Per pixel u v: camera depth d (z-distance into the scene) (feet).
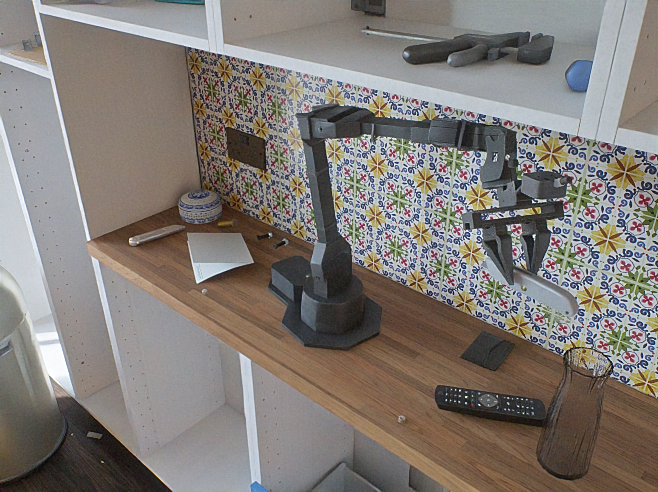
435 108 3.826
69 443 7.142
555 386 3.647
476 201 3.881
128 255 4.991
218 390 7.094
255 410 4.381
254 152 5.176
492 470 3.115
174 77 5.317
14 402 6.354
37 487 6.611
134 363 5.985
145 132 5.281
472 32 3.333
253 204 5.499
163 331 6.134
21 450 6.597
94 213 5.169
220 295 4.488
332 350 3.941
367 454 5.673
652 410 3.475
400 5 3.649
